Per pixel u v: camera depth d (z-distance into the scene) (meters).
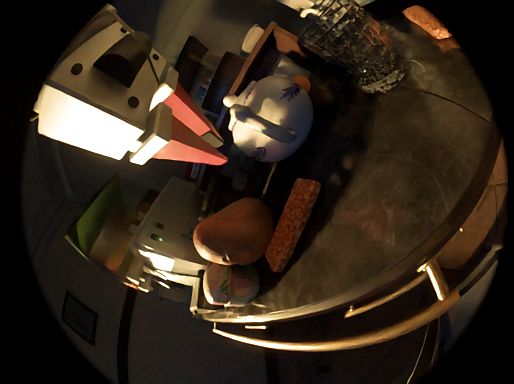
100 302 0.448
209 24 0.305
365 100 0.116
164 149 0.075
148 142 0.055
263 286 0.182
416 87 0.053
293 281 0.136
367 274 0.072
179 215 0.454
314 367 0.526
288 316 0.140
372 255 0.075
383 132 0.091
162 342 0.589
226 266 0.180
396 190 0.073
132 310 0.647
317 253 0.124
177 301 0.820
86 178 0.661
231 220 0.142
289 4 0.171
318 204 0.148
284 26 0.343
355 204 0.105
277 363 0.814
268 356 0.876
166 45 0.326
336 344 0.078
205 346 0.770
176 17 0.228
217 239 0.126
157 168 0.745
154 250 0.324
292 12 0.285
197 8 0.222
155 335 0.607
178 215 0.451
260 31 0.208
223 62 0.270
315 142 0.192
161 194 0.469
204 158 0.121
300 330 0.909
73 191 0.697
